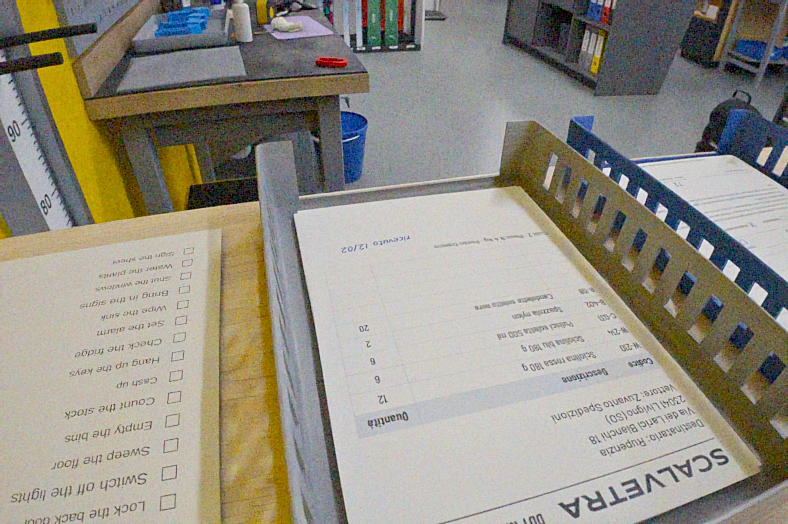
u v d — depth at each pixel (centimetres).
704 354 27.4
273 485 22.1
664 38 322.5
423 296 31.3
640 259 31.9
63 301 30.7
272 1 111.3
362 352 27.5
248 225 39.2
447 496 21.0
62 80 64.6
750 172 47.0
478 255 35.1
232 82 78.4
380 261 34.2
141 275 33.1
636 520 20.0
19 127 49.6
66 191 59.4
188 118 84.7
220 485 22.0
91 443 22.7
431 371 26.5
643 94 349.1
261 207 29.4
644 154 262.2
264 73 81.7
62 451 22.2
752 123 49.0
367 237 36.5
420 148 256.3
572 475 21.8
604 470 22.0
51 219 55.7
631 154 261.2
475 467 22.1
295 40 101.0
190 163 167.3
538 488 21.3
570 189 38.6
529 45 416.7
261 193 30.8
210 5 130.9
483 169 239.2
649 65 333.8
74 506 20.1
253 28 110.7
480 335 28.7
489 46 441.4
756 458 22.4
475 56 410.0
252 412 25.3
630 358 27.7
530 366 26.9
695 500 21.4
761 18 414.4
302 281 33.2
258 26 112.5
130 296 31.4
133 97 74.6
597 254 36.3
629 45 318.8
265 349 28.8
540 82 358.0
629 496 20.9
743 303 24.4
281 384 19.0
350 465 22.1
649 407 24.9
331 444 23.6
